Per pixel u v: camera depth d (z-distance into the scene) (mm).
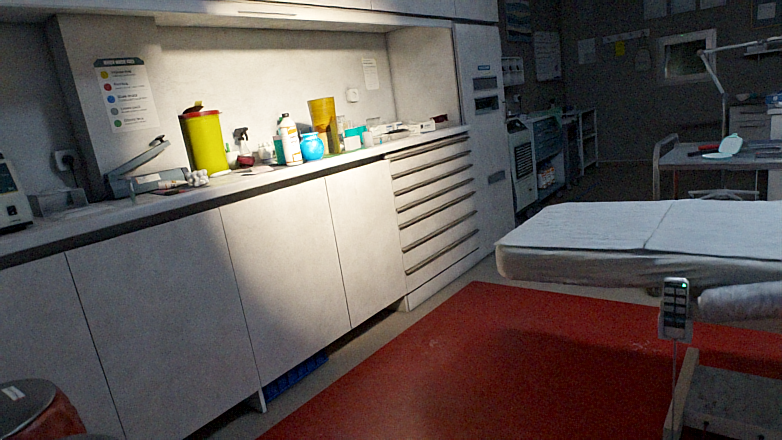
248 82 2528
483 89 3360
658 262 1299
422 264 2820
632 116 5908
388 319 2735
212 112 2110
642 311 2389
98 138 1827
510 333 2374
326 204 2219
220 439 1882
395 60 3395
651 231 1452
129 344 1553
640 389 1806
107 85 1842
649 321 2284
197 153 2124
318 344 2218
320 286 2212
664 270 1289
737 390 1572
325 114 2370
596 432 1622
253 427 1929
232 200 1880
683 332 1268
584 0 5877
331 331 2281
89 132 1801
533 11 5452
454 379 2058
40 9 1620
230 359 1854
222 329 1821
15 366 1310
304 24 2633
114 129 1870
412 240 2763
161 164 2024
